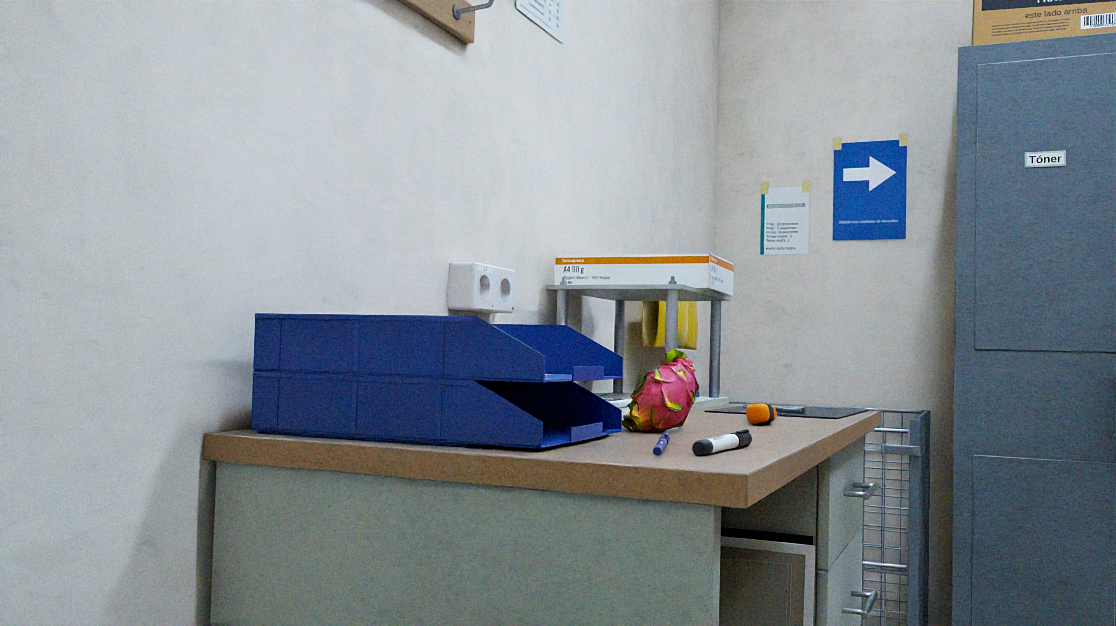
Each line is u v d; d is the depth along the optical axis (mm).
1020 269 2367
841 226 2930
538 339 1215
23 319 860
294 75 1195
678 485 839
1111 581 2260
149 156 988
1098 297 2297
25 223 861
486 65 1657
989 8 2479
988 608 2361
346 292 1297
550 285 1780
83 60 915
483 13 1645
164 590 1012
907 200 2861
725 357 3057
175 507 1025
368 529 976
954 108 2821
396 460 954
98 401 934
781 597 1270
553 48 1915
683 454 960
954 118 2819
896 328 2857
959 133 2439
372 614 970
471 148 1611
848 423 1499
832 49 2968
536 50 1842
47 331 882
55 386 890
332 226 1268
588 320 2100
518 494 911
